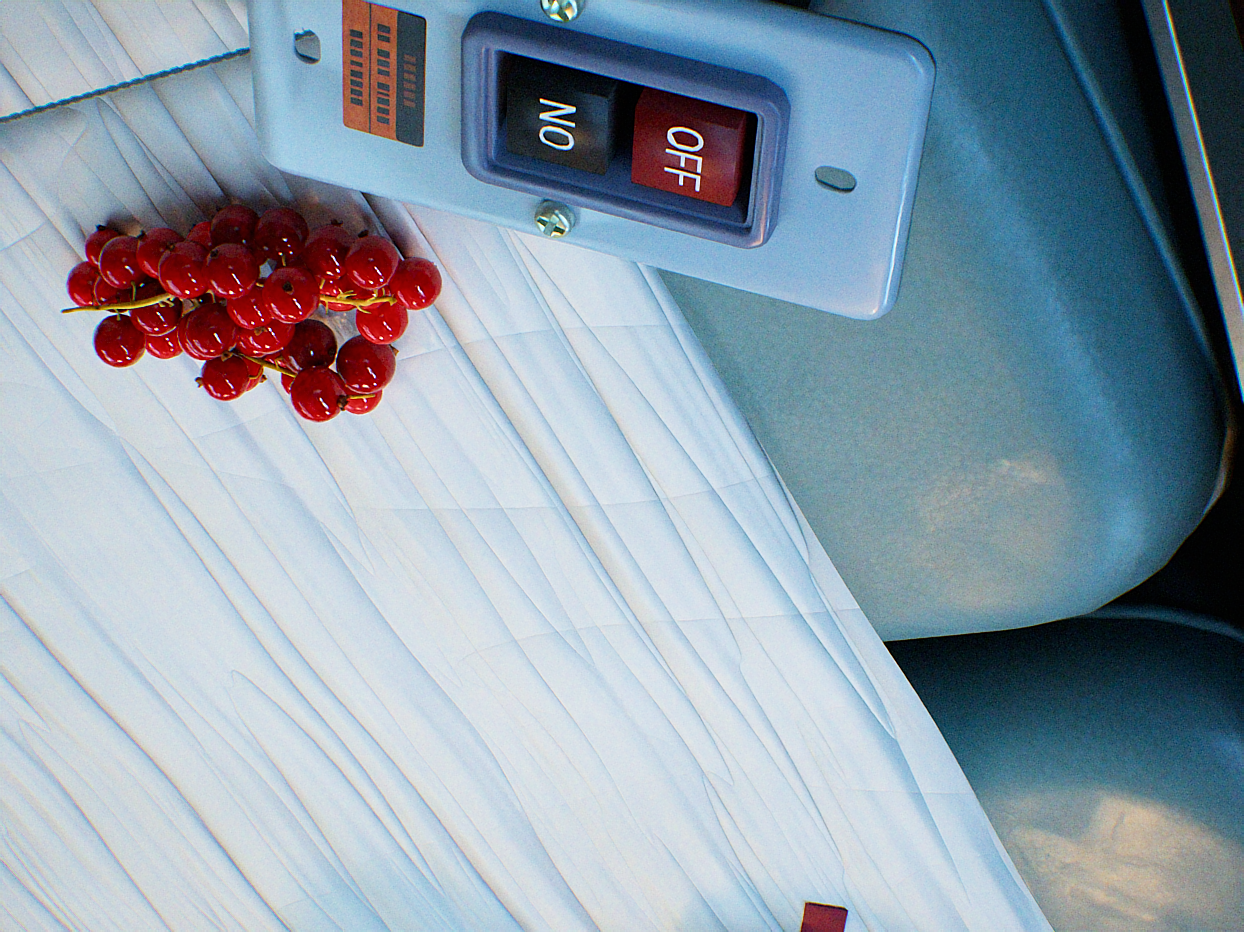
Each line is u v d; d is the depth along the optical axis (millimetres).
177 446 543
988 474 476
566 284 470
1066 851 553
